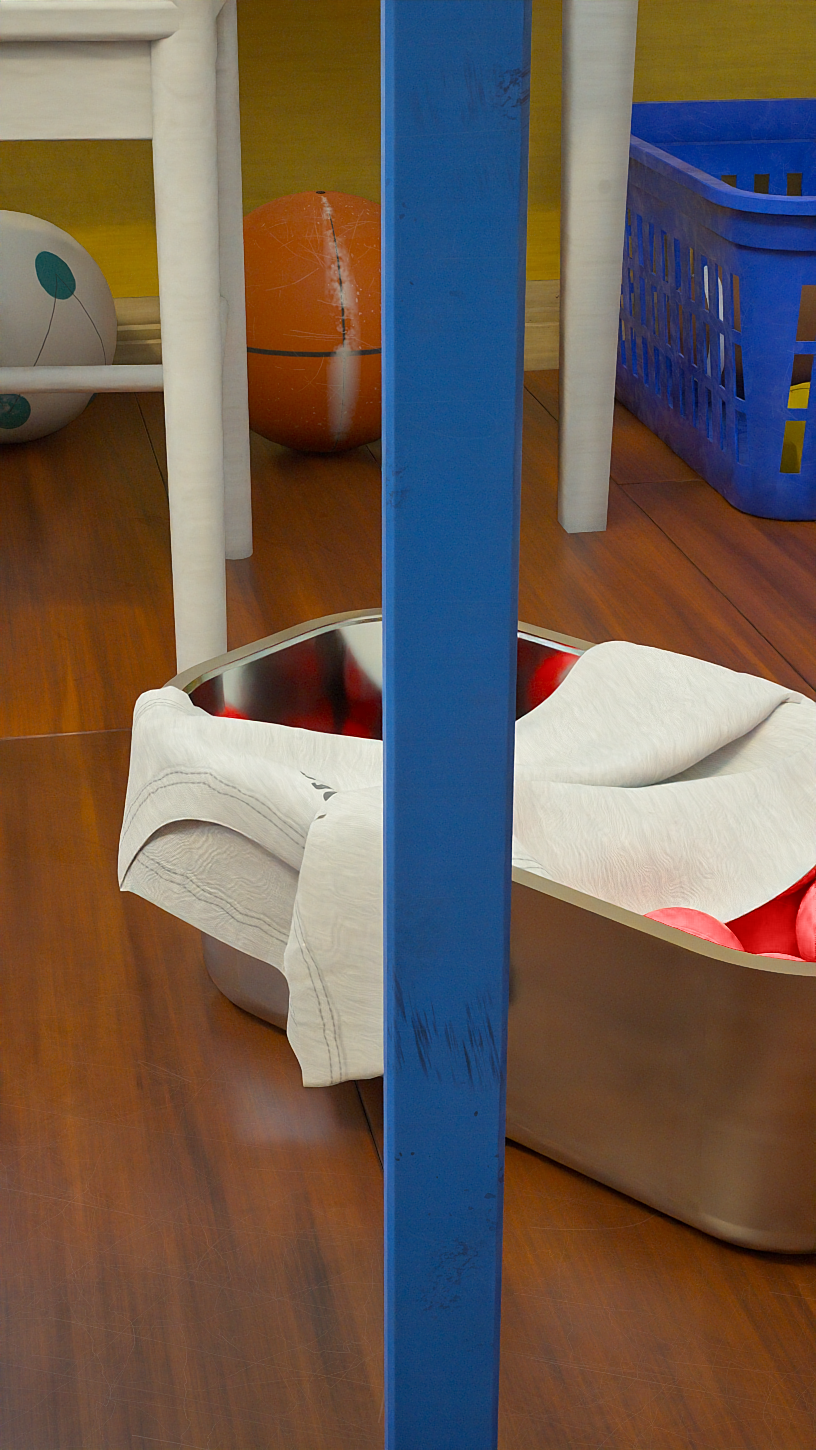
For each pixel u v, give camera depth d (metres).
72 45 1.151
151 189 2.089
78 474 1.892
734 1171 0.868
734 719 1.023
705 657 1.503
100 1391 0.820
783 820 0.995
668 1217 0.920
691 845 0.973
